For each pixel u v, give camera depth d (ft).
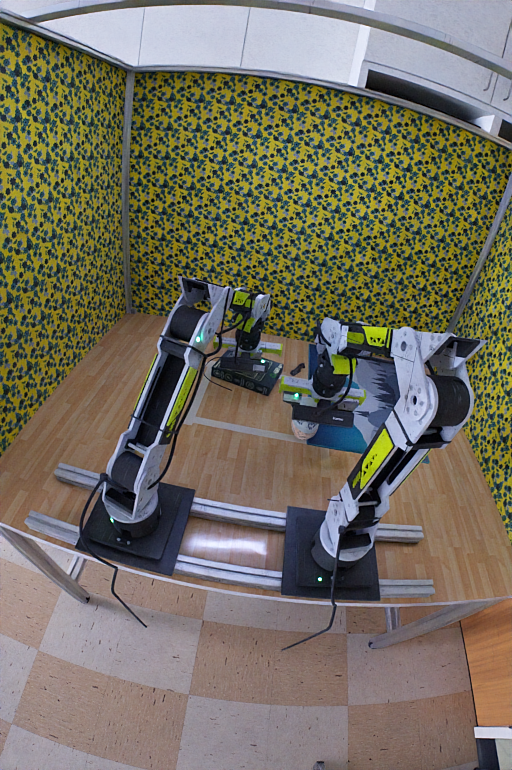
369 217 3.073
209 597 3.770
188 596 3.729
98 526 1.651
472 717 2.481
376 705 2.746
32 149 1.627
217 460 2.415
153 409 1.696
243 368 2.690
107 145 2.483
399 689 2.907
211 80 2.359
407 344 1.083
